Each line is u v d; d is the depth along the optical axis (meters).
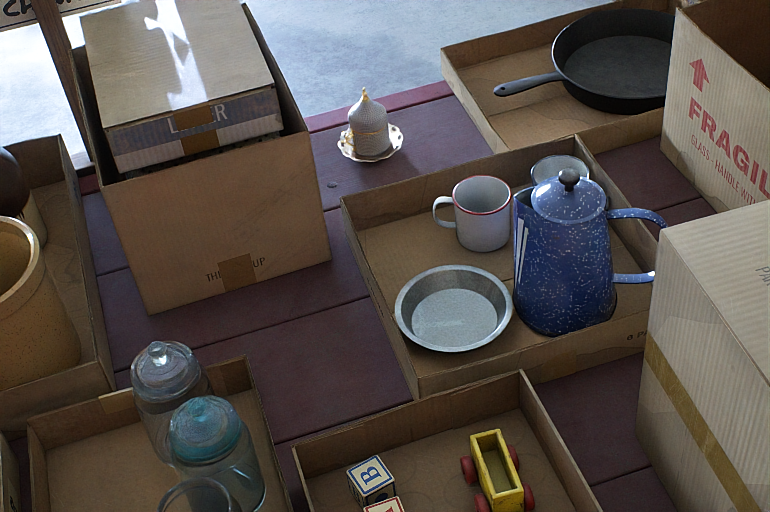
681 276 1.042
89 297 1.442
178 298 1.529
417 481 1.290
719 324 0.985
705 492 1.129
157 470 1.333
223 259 1.508
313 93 3.225
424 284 1.491
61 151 1.679
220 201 1.437
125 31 1.503
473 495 1.268
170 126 1.369
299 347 1.466
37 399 1.360
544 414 1.251
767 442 0.950
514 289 1.453
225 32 1.477
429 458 1.311
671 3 1.925
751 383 0.950
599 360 1.385
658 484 1.260
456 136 1.760
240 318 1.515
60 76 1.660
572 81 1.741
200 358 1.469
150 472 1.332
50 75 3.433
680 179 1.633
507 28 3.373
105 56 1.462
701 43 1.465
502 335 1.435
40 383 1.343
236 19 1.498
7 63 3.508
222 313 1.525
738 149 1.458
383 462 1.314
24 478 1.354
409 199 1.597
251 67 1.410
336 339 1.470
